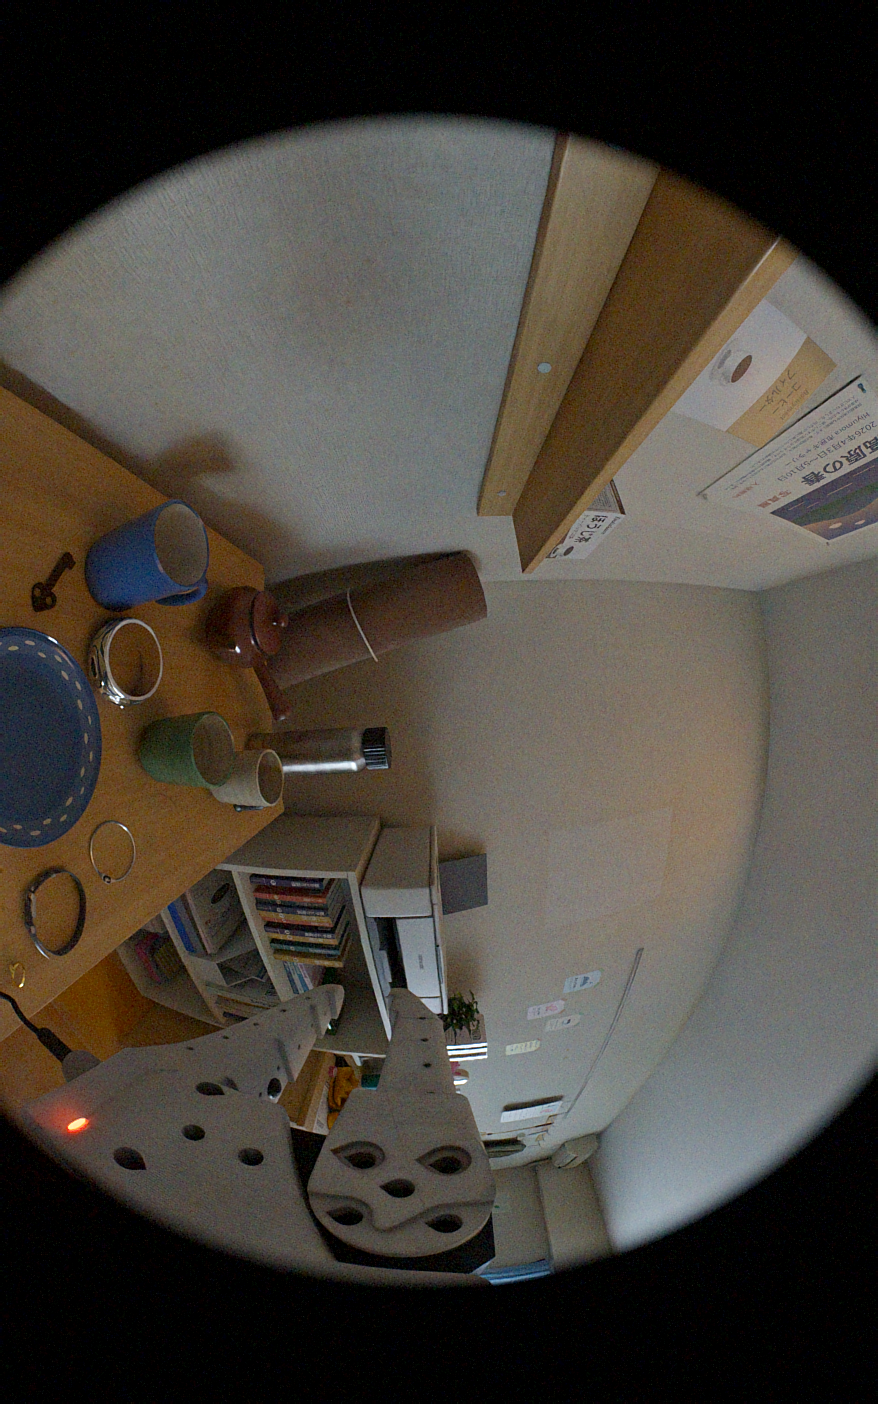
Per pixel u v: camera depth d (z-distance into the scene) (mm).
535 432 265
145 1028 515
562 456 252
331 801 883
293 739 450
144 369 112
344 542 546
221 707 399
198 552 242
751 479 257
